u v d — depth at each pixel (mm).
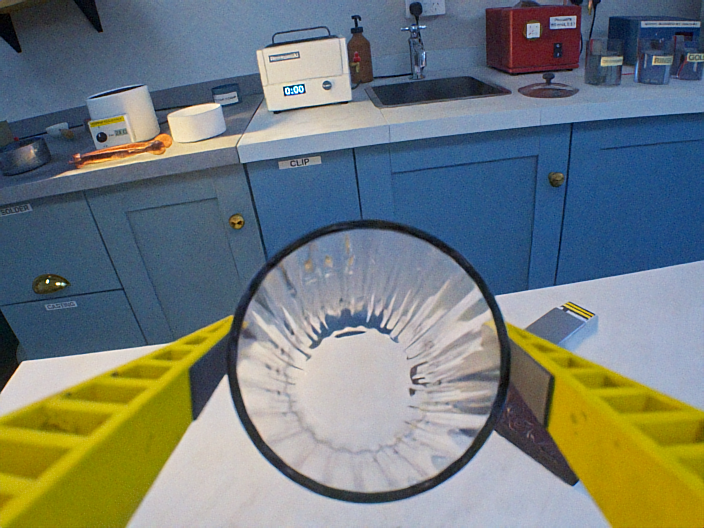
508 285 1110
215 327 113
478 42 1346
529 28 1090
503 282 1104
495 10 1178
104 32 1258
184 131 909
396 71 1364
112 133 941
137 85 1031
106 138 939
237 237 990
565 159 945
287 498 424
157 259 1013
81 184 868
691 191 1009
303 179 934
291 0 1259
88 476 50
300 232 994
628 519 55
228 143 877
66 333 1091
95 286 1028
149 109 996
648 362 507
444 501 401
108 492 55
